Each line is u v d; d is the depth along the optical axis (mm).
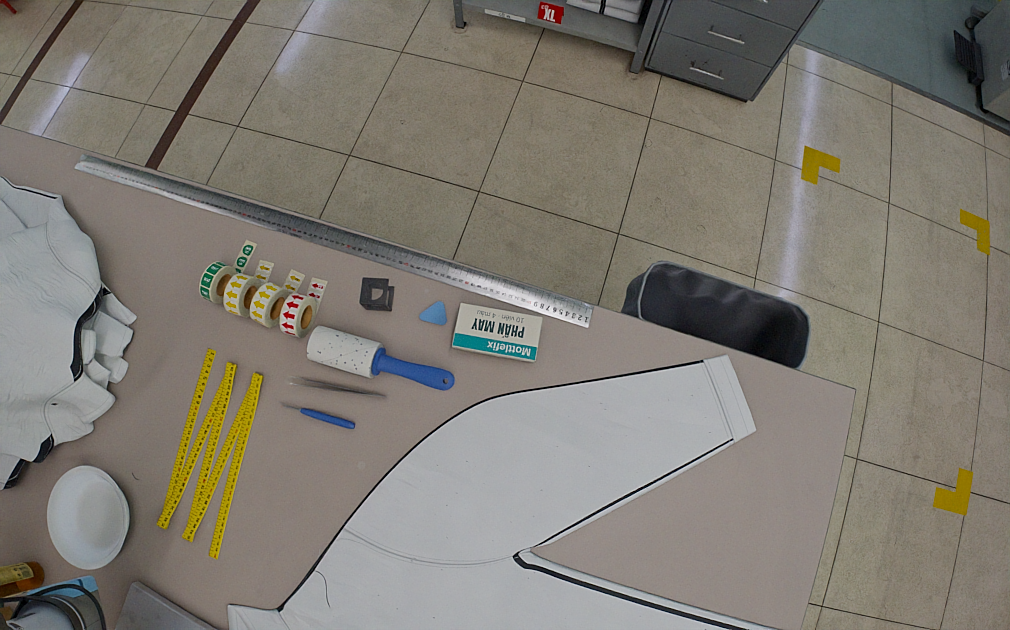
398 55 1963
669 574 698
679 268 864
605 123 1878
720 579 694
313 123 1887
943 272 1733
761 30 1524
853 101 1921
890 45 2008
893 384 1629
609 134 1866
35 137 894
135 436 746
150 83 1959
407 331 789
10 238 720
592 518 717
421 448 743
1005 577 1442
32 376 666
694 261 1742
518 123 1879
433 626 677
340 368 742
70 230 775
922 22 2055
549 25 1844
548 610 683
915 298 1707
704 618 677
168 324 792
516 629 676
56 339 680
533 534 711
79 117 1927
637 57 1850
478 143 1857
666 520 717
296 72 1951
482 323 751
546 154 1845
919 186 1824
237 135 1880
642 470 732
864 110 1911
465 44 1974
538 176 1823
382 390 767
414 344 784
